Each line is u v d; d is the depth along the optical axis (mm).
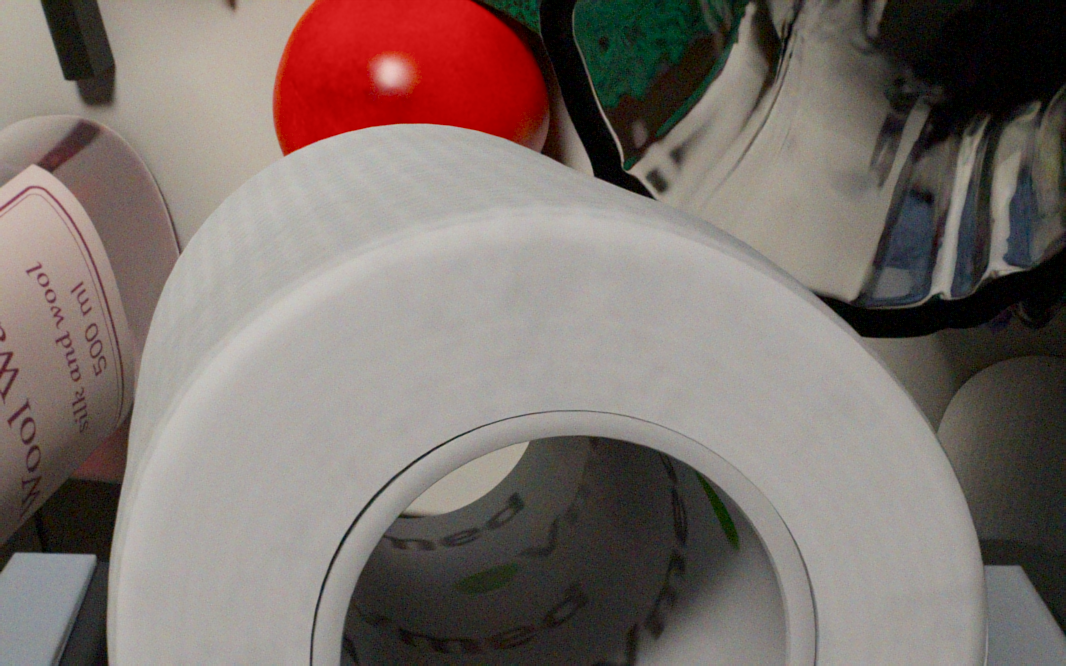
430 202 107
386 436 98
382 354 97
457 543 166
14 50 488
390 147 143
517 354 98
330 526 98
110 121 489
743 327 100
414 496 99
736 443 101
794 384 101
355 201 118
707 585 119
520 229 98
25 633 118
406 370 98
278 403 97
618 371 99
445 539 168
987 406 426
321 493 98
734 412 101
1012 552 380
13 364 430
